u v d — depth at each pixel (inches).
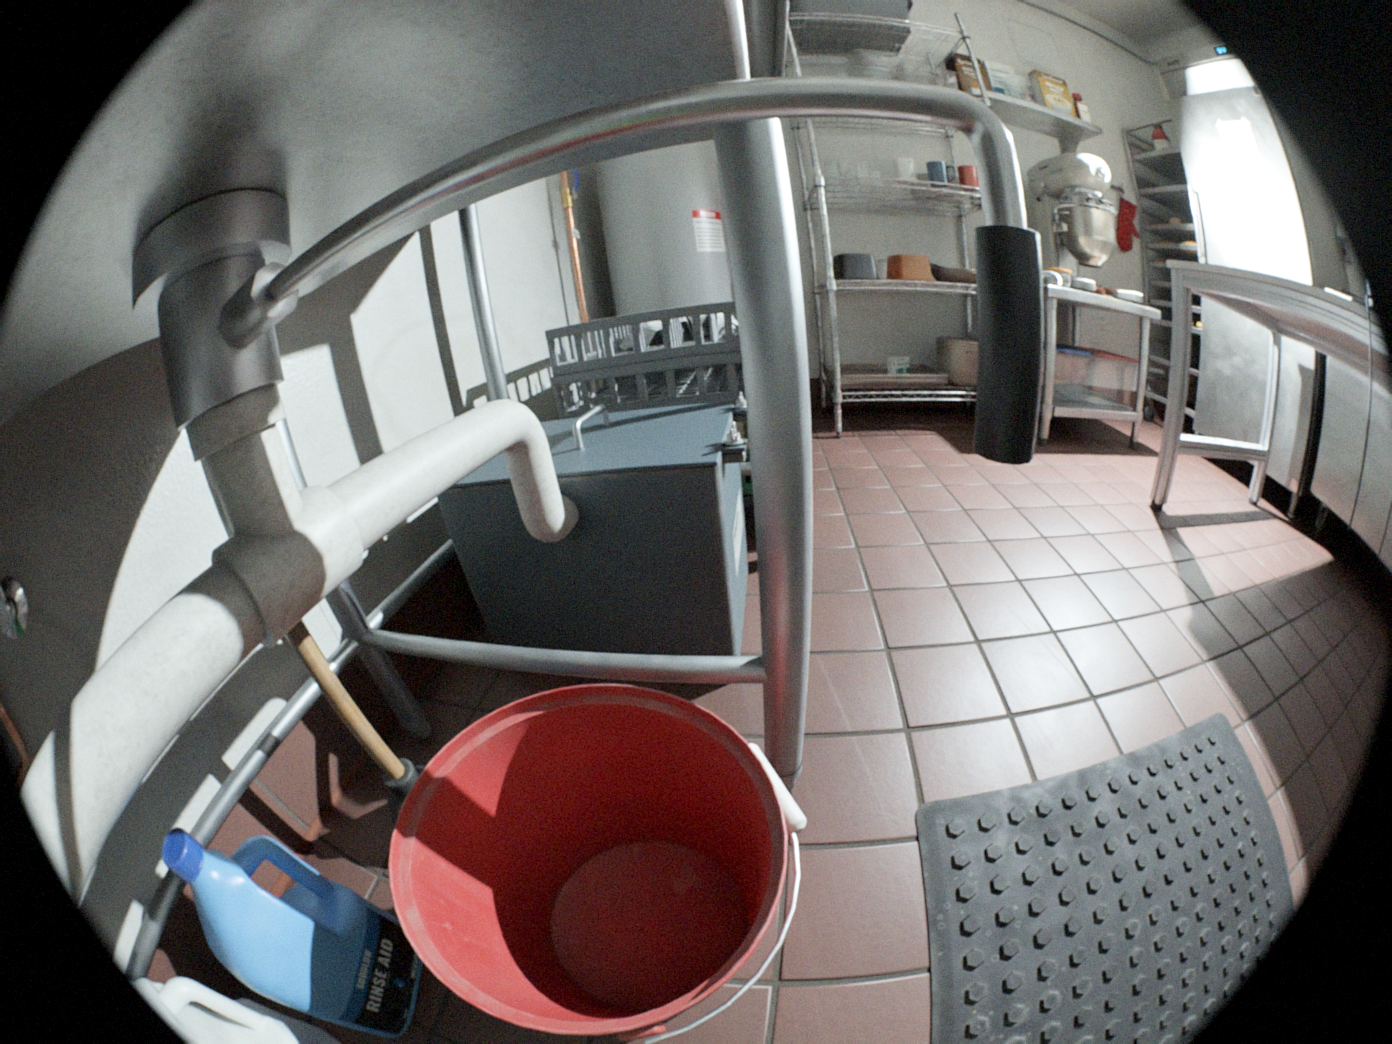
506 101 5.02
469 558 23.78
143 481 8.60
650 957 11.41
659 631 23.84
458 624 32.00
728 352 32.58
